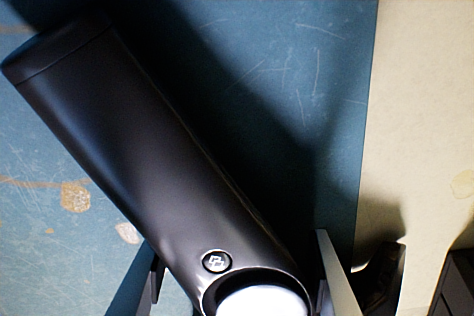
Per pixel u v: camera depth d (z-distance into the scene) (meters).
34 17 0.148
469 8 0.163
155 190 0.157
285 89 0.174
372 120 0.189
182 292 0.242
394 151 0.201
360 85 0.176
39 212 0.199
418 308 0.278
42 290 0.230
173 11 0.151
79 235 0.209
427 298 0.273
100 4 0.134
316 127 0.186
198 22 0.155
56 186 0.191
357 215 0.223
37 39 0.135
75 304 0.239
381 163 0.204
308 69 0.170
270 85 0.172
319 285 0.178
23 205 0.195
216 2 0.151
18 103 0.166
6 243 0.208
